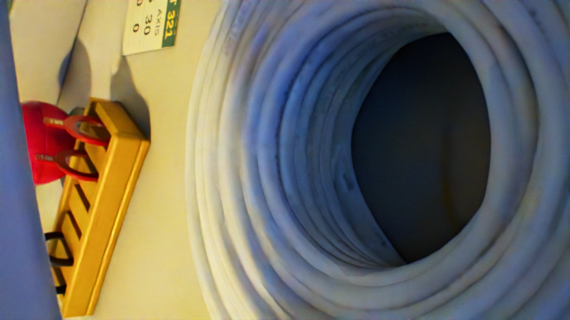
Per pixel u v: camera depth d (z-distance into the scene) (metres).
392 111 0.180
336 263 0.127
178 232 0.279
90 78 0.397
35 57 0.418
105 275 0.346
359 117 0.191
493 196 0.097
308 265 0.131
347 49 0.148
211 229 0.160
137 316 0.308
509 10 0.093
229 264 0.149
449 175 0.161
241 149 0.150
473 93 0.157
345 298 0.119
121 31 0.360
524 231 0.088
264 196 0.146
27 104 0.363
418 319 0.103
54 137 0.361
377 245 0.166
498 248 0.095
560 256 0.083
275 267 0.140
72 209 0.350
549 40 0.090
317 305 0.127
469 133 0.157
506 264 0.089
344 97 0.165
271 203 0.143
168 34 0.303
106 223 0.323
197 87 0.174
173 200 0.286
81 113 0.394
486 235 0.098
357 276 0.122
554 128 0.085
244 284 0.145
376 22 0.139
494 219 0.097
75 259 0.330
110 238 0.332
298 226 0.138
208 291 0.159
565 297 0.080
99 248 0.330
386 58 0.162
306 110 0.156
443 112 0.165
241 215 0.149
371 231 0.168
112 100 0.360
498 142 0.097
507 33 0.098
